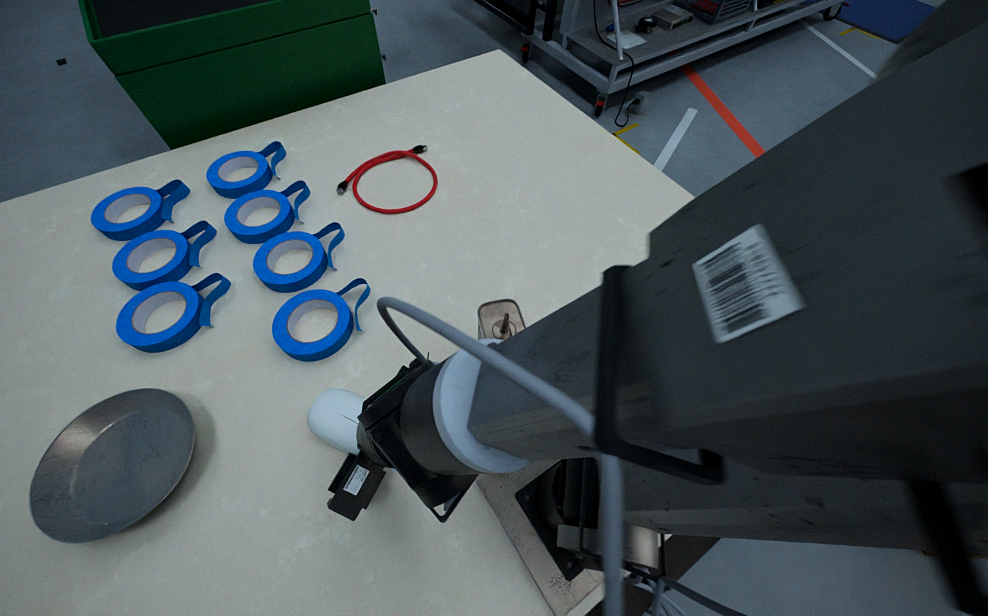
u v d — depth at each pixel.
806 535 0.139
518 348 0.139
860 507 0.110
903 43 0.073
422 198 0.646
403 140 0.727
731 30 2.353
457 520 0.397
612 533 0.081
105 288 0.540
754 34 2.359
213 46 0.657
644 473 0.213
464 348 0.103
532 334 0.134
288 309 0.503
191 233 0.583
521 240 0.600
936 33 0.067
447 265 0.572
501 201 0.645
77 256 0.569
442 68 0.867
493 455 0.151
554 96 0.815
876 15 2.847
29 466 0.417
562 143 0.730
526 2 2.164
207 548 0.380
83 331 0.504
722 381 0.065
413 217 0.622
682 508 0.178
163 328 0.508
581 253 0.588
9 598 0.357
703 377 0.068
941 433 0.051
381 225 0.612
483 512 0.401
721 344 0.067
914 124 0.056
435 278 0.559
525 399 0.120
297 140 0.722
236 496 0.405
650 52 1.964
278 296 0.538
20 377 0.470
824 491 0.120
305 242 0.563
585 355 0.103
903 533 0.107
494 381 0.145
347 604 0.359
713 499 0.162
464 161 0.698
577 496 0.273
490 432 0.137
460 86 0.829
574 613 0.358
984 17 0.060
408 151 0.696
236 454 0.427
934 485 0.067
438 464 0.176
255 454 0.427
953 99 0.053
